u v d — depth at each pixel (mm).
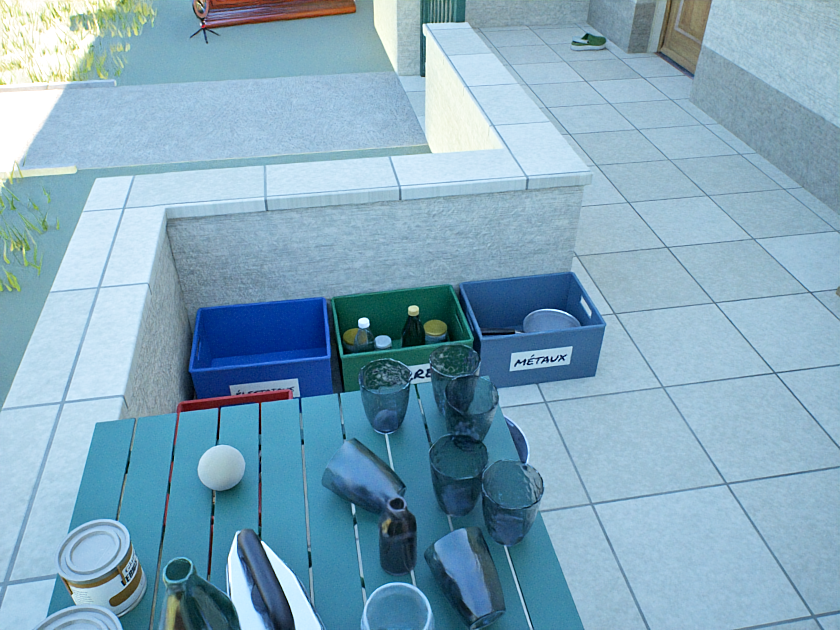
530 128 2485
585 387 2294
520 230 2312
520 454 1777
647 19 4940
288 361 2057
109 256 1821
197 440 1145
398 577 951
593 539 1837
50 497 1213
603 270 2838
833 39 3131
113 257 1817
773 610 1682
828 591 1722
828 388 2295
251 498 1053
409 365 2150
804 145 3380
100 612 780
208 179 2165
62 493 1220
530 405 2227
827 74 3188
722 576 1753
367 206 2158
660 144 3815
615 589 1724
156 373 1777
